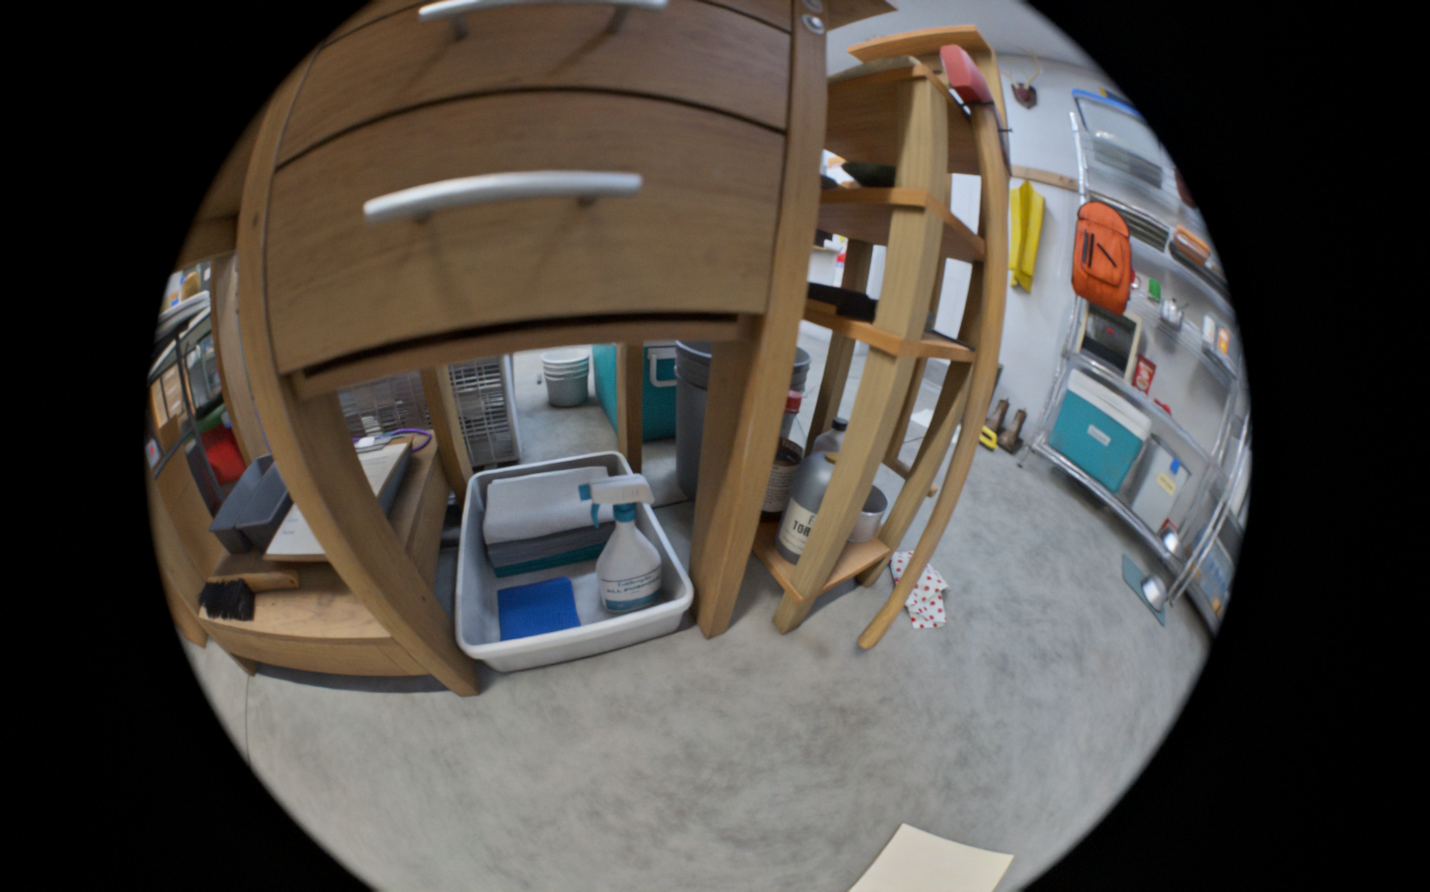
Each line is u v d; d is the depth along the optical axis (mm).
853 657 473
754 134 172
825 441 630
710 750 340
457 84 78
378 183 91
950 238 266
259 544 199
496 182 105
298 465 130
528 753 293
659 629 483
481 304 165
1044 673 335
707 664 466
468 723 302
